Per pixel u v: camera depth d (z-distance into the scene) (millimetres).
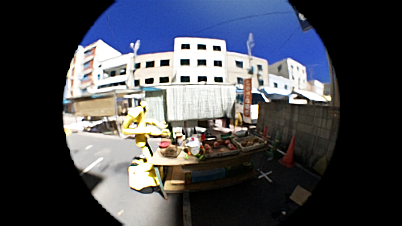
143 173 1071
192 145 1030
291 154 1365
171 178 1192
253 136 1373
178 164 884
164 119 3195
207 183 1116
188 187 1039
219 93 3239
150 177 1021
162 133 1169
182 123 3278
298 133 1479
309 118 1220
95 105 2586
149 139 3159
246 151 1047
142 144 1088
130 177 978
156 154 1014
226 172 1268
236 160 1044
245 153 1006
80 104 2448
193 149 1026
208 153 953
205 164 984
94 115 2532
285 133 1870
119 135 3016
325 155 719
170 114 3055
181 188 1013
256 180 1155
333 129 687
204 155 969
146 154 1145
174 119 3111
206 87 3144
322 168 702
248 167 1303
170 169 1405
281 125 2029
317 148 957
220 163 1013
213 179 1171
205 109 3230
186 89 3048
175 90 2998
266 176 1275
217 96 3231
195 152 1033
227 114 3369
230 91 3275
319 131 970
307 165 1090
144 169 1113
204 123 3653
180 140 1235
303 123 1370
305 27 1286
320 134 941
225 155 985
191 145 1041
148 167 1132
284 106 1924
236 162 1049
